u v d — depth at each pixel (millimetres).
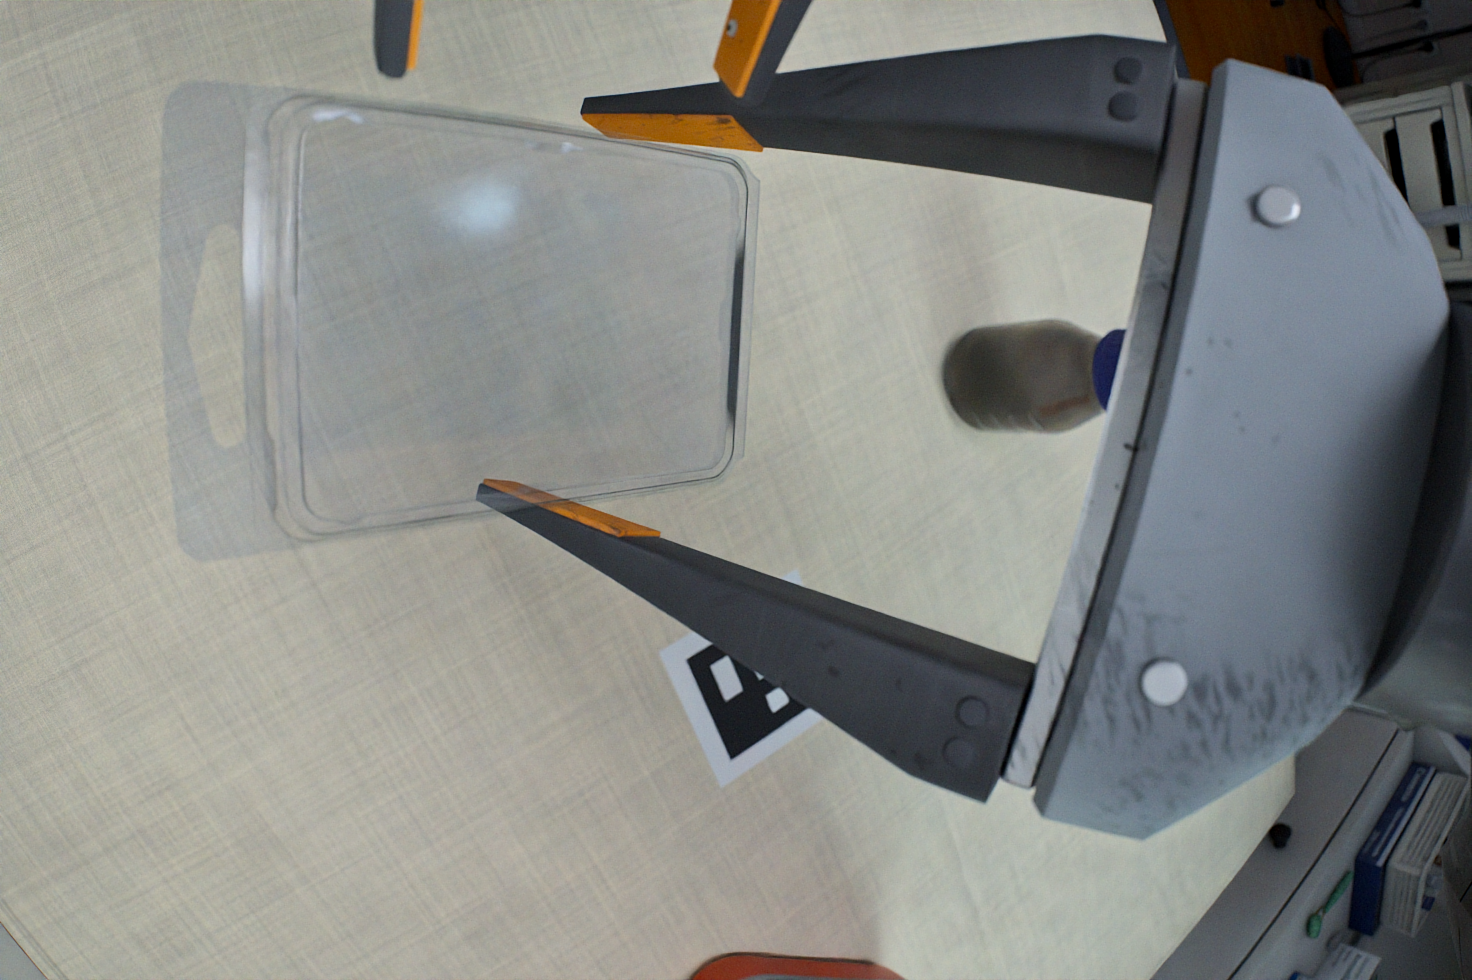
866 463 499
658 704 443
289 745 353
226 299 331
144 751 320
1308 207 92
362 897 370
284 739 352
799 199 466
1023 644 578
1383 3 2240
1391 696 86
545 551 409
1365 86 2067
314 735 358
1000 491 556
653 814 445
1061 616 115
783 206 461
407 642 378
